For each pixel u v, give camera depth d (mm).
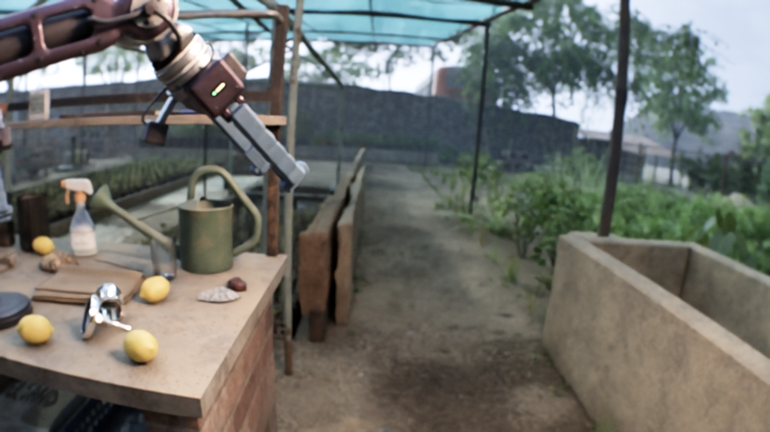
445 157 14567
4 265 982
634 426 1520
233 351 804
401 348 2550
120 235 4326
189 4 5250
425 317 2998
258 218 1198
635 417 1526
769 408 861
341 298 2724
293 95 1878
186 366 697
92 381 614
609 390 1763
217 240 1135
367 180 9828
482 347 2604
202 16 1074
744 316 1888
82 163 9622
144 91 14657
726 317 2034
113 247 1286
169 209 1141
